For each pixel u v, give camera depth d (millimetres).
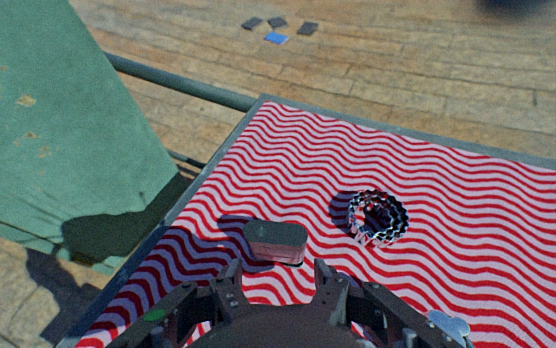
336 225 284
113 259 763
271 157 348
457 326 175
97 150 598
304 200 305
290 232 215
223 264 266
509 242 266
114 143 628
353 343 68
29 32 444
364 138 358
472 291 243
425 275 251
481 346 222
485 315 233
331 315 103
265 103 416
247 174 333
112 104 592
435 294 242
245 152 356
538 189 299
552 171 312
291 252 222
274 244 211
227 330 70
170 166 834
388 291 141
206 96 596
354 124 375
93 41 523
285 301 243
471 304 237
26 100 465
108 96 579
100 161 614
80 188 596
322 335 65
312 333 65
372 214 289
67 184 569
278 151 353
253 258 254
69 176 566
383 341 132
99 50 536
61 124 520
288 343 60
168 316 122
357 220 286
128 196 724
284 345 60
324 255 266
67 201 582
